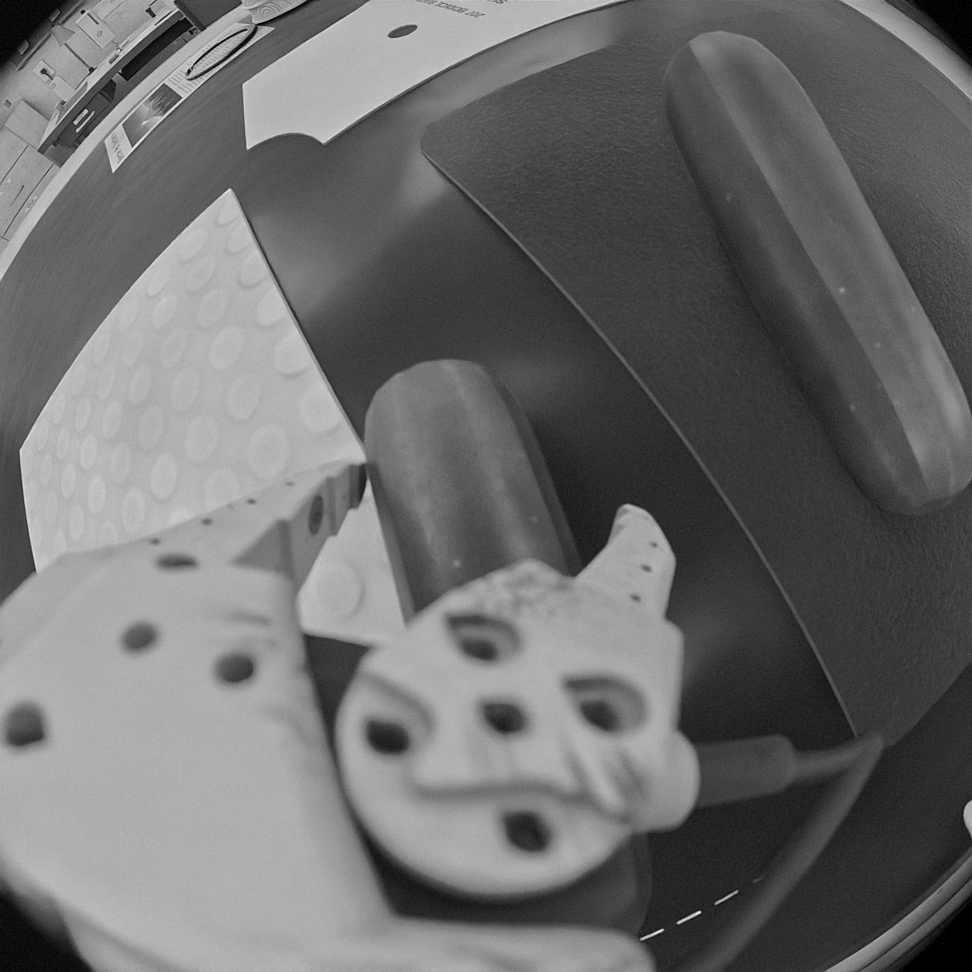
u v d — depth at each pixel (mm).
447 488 83
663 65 133
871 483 82
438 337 135
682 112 88
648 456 119
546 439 125
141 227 187
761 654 105
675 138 99
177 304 160
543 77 142
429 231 142
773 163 75
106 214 206
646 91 132
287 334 143
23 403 197
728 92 74
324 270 149
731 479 110
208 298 155
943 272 100
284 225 157
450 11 166
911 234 104
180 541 54
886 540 98
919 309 67
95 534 154
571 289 126
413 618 85
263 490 75
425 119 153
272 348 143
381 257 144
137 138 221
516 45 152
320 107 167
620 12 147
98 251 198
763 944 83
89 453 162
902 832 80
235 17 244
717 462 112
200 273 160
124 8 737
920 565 94
